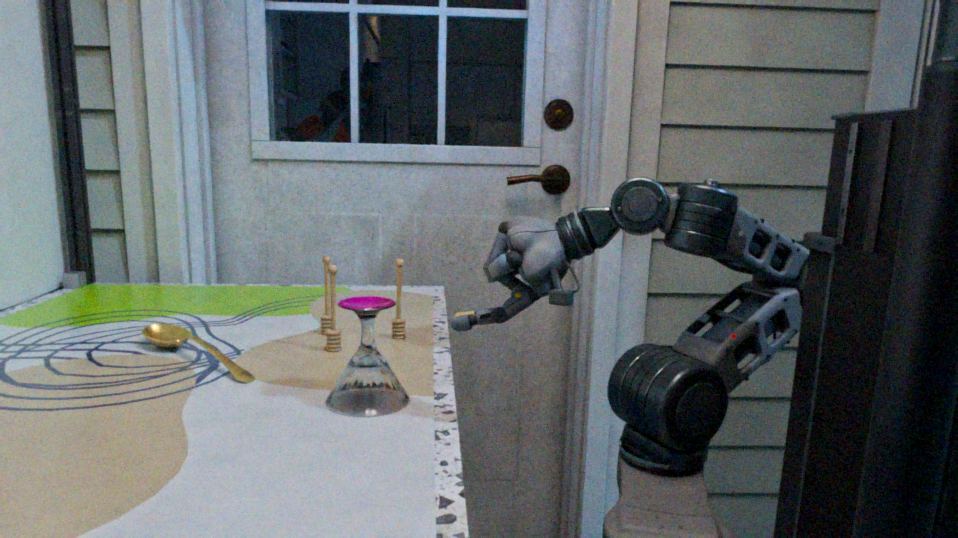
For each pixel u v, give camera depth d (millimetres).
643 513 711
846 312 670
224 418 625
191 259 1330
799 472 755
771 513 1503
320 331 934
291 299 1130
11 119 1032
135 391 688
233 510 466
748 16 1283
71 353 808
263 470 526
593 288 1370
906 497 490
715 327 861
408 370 776
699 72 1301
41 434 580
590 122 1391
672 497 754
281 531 442
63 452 547
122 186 1279
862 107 1326
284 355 821
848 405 664
